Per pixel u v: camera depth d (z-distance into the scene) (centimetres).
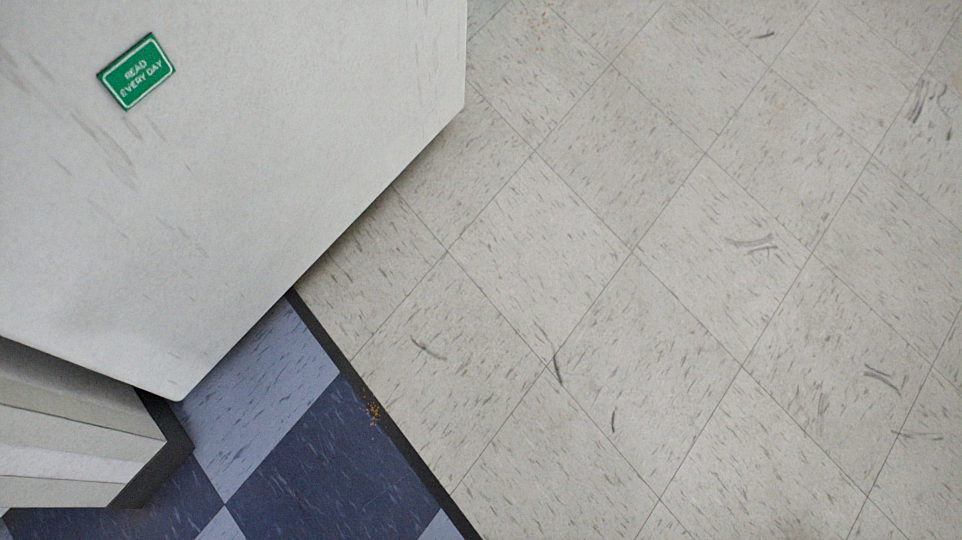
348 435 99.5
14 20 39.1
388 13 72.9
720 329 108.6
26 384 62.3
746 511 97.8
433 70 91.5
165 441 87.7
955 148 124.8
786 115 126.0
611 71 128.2
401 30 77.5
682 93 126.9
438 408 101.6
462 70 100.0
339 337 105.2
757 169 121.0
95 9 43.1
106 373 70.6
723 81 128.4
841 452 101.8
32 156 46.0
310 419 100.1
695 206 117.4
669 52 130.6
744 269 113.0
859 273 113.7
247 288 85.3
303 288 108.2
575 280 110.9
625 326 108.1
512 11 132.9
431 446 99.4
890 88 129.6
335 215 94.1
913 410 104.8
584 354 106.0
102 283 60.6
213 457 97.4
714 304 110.3
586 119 123.5
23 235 49.6
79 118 47.3
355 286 108.7
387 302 107.9
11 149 44.3
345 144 83.4
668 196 117.9
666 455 100.4
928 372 107.4
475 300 108.7
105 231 56.7
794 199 118.9
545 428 101.2
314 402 101.1
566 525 95.9
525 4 133.8
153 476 91.1
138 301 67.1
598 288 110.5
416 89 90.7
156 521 93.7
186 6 49.1
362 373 103.2
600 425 101.7
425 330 106.3
